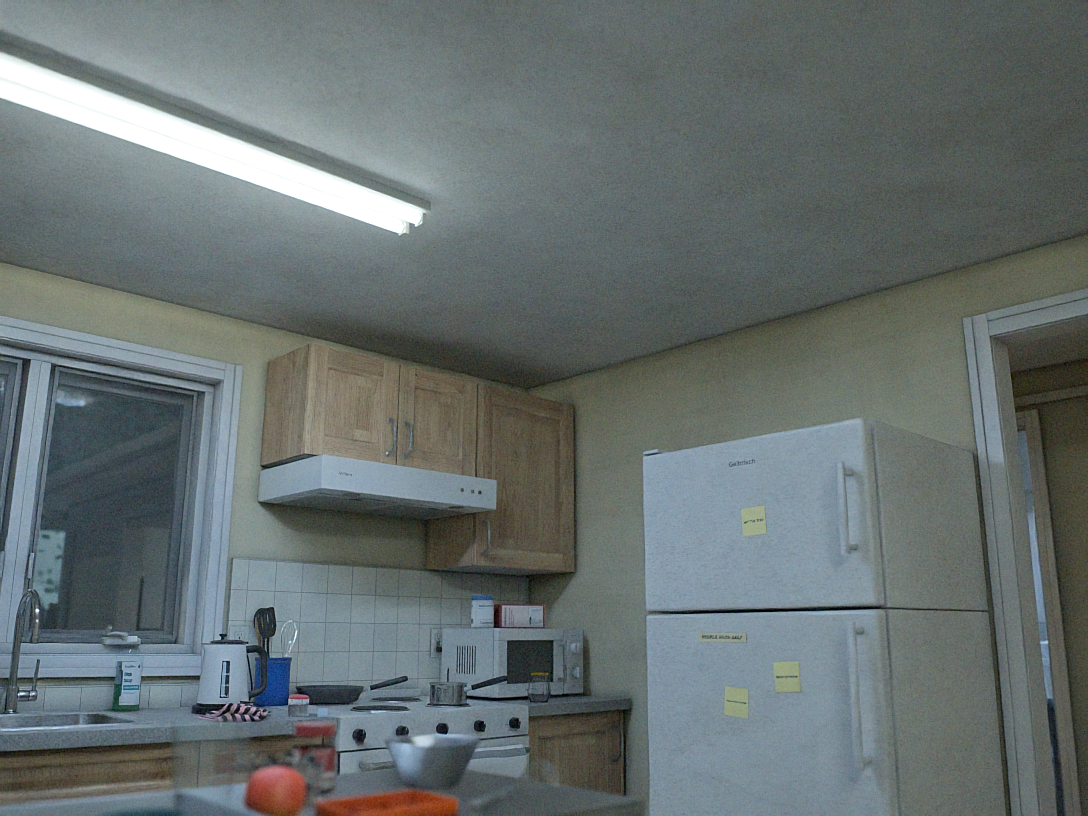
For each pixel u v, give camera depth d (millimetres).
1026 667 2572
